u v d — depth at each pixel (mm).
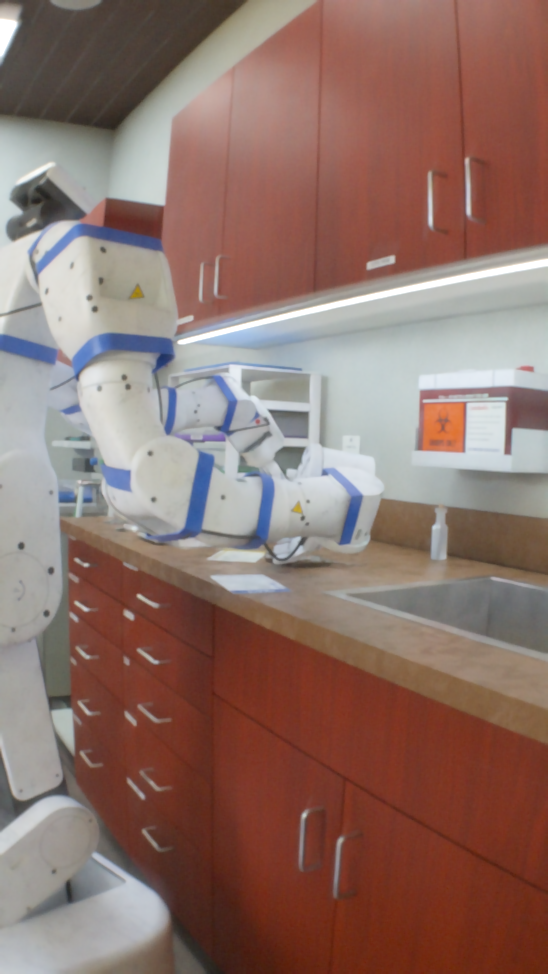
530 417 1377
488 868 689
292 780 1018
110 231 859
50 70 2889
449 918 731
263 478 930
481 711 675
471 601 1253
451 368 1566
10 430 990
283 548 1287
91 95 3192
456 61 1056
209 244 1815
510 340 1420
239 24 2435
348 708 907
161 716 1437
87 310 808
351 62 1298
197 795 1298
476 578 1264
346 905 899
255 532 912
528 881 642
